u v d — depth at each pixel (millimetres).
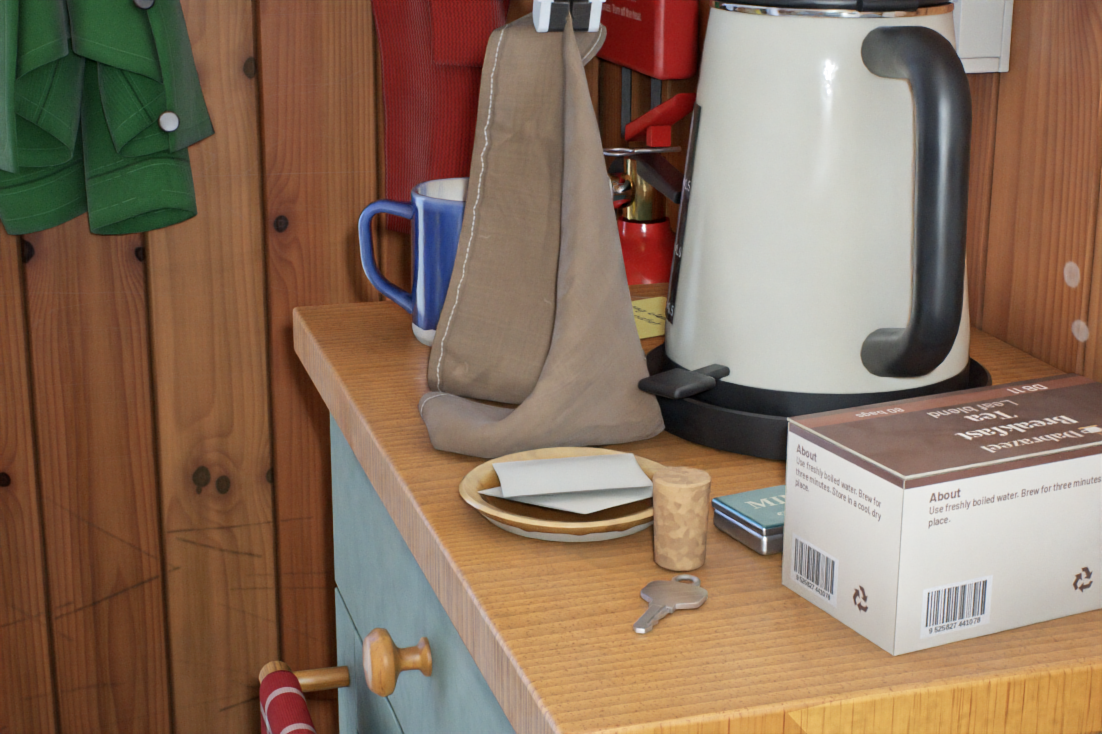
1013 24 1059
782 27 851
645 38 1555
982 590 680
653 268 1373
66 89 1563
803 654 670
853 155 852
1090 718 669
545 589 726
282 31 1708
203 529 1817
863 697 639
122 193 1597
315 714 1905
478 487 810
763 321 874
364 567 1087
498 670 688
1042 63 1032
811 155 854
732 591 725
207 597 1837
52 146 1588
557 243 928
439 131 1659
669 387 854
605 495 784
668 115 1333
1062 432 698
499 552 764
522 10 1767
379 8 1663
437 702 905
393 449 891
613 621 697
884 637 672
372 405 960
